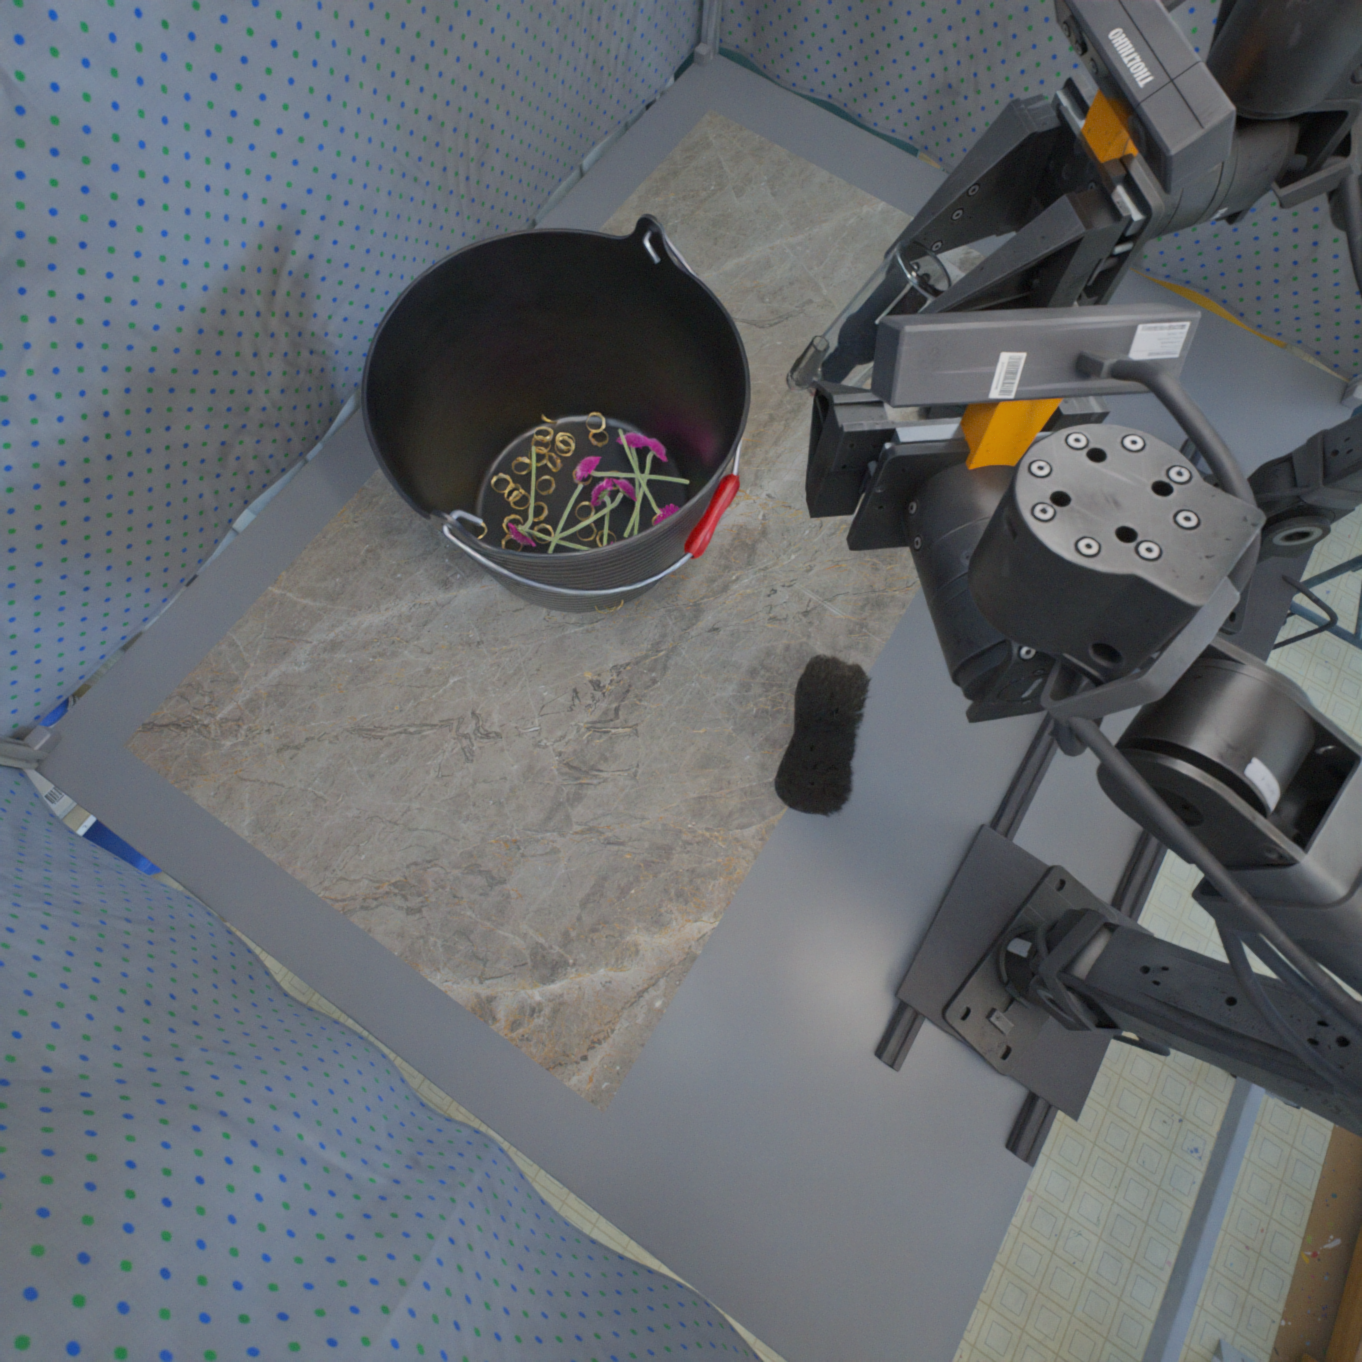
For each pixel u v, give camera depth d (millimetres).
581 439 839
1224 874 275
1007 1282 1375
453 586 782
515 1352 431
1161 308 283
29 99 452
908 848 723
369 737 729
